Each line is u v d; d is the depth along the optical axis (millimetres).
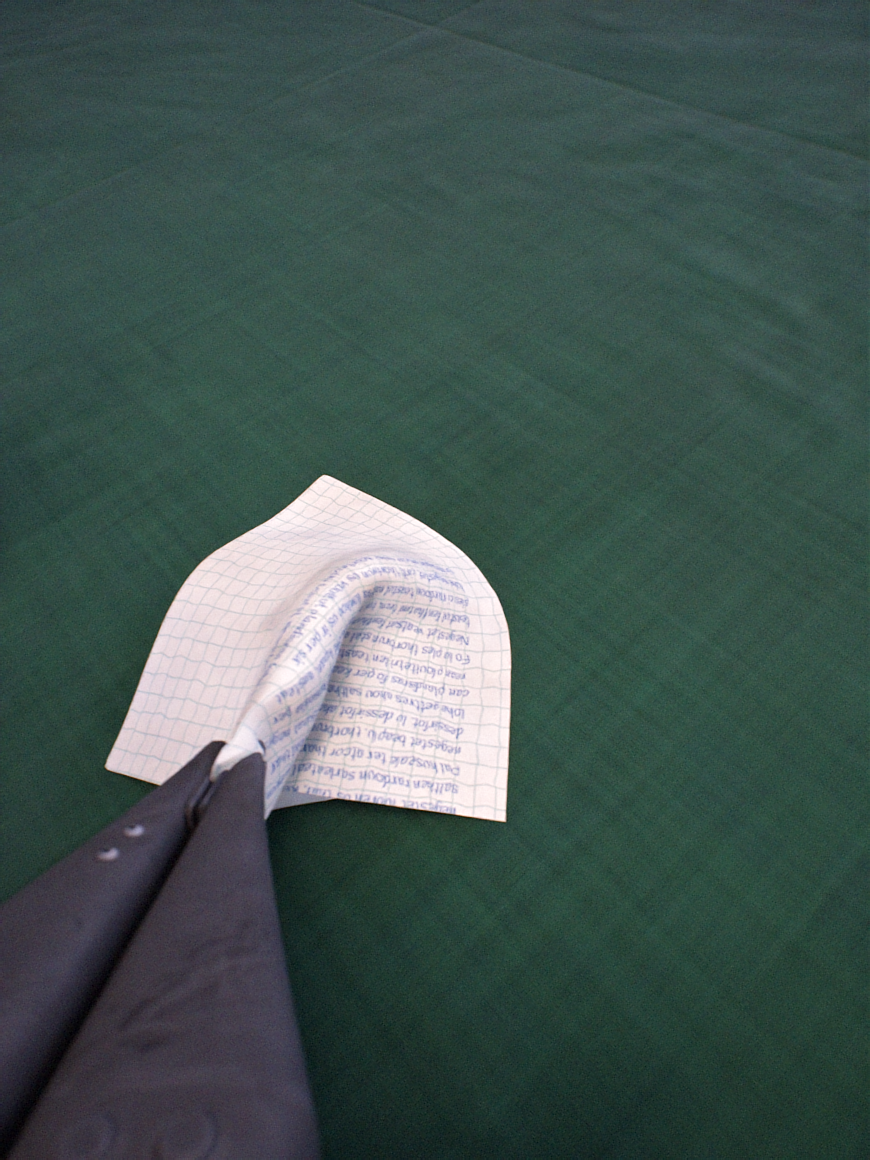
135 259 332
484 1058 145
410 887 164
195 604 200
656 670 188
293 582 191
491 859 166
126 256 335
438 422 250
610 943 154
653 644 193
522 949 155
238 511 236
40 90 457
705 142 337
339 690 179
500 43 425
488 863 165
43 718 200
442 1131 139
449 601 192
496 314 281
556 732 181
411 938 158
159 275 323
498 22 443
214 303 306
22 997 77
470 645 195
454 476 235
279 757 152
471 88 396
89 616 218
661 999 147
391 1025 150
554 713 184
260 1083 66
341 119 392
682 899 157
